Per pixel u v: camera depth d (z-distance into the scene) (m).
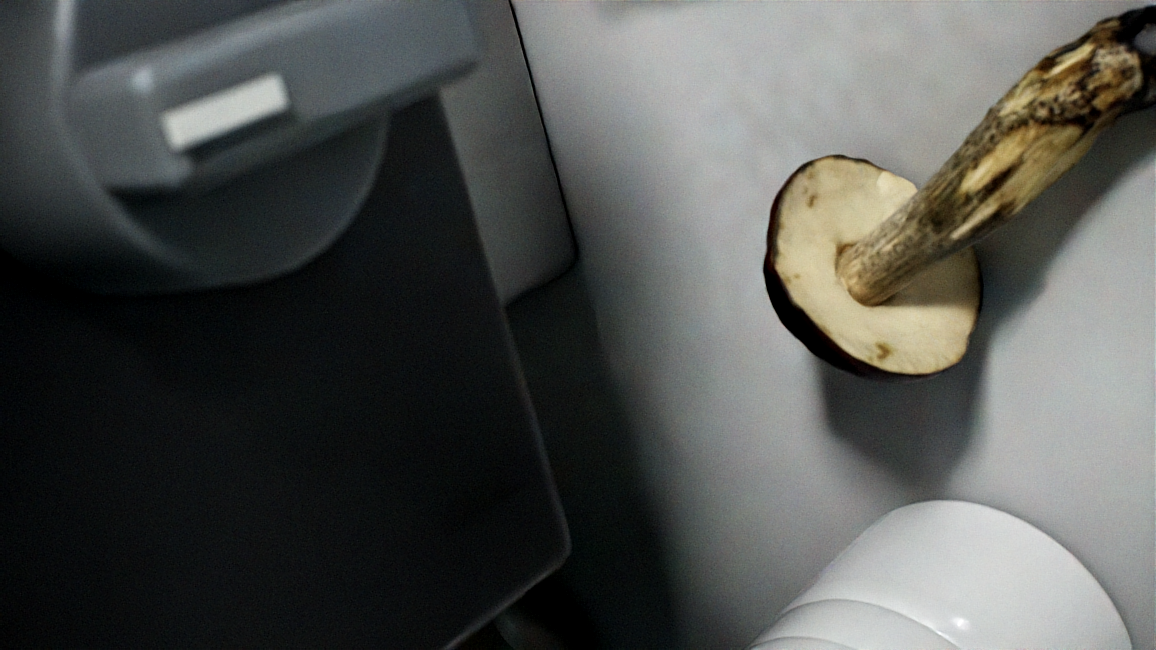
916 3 0.221
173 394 0.135
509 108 0.269
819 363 0.260
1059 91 0.196
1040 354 0.232
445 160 0.157
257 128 0.103
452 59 0.116
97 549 0.130
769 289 0.218
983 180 0.203
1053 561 0.238
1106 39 0.194
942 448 0.251
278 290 0.143
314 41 0.106
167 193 0.101
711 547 0.296
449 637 0.160
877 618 0.225
